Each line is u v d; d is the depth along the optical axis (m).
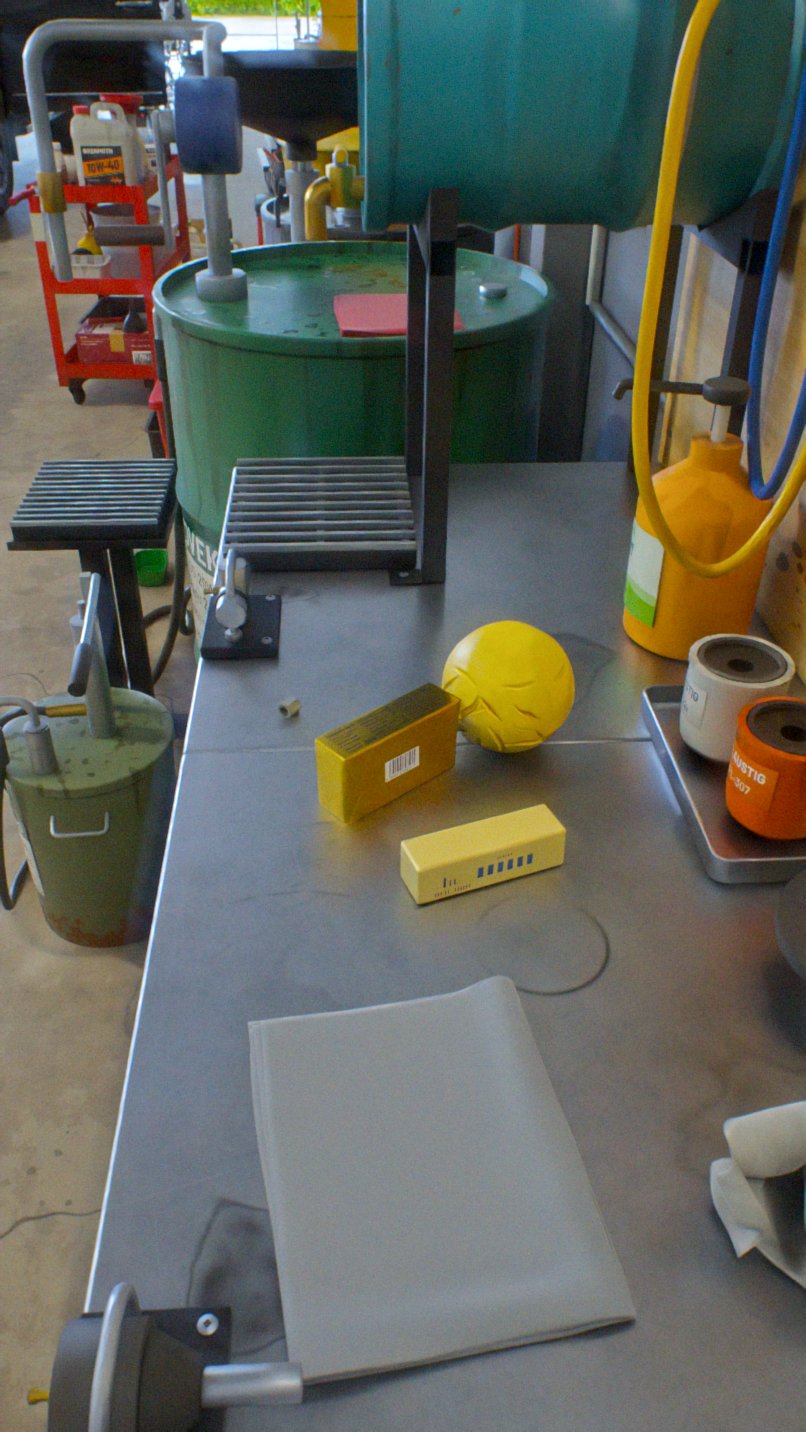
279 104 1.850
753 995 0.682
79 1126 1.566
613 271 1.749
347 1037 0.646
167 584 2.909
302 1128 0.595
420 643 1.025
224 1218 0.558
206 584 1.667
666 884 0.763
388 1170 0.575
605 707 0.941
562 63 0.879
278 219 2.125
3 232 6.520
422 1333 0.502
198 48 19.360
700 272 1.218
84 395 4.049
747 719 0.780
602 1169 0.583
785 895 0.698
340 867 0.773
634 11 0.868
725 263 1.139
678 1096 0.621
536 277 1.628
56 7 6.977
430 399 1.014
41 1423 1.248
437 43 0.867
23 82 7.095
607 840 0.800
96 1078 1.633
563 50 0.875
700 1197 0.570
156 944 0.711
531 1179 0.569
